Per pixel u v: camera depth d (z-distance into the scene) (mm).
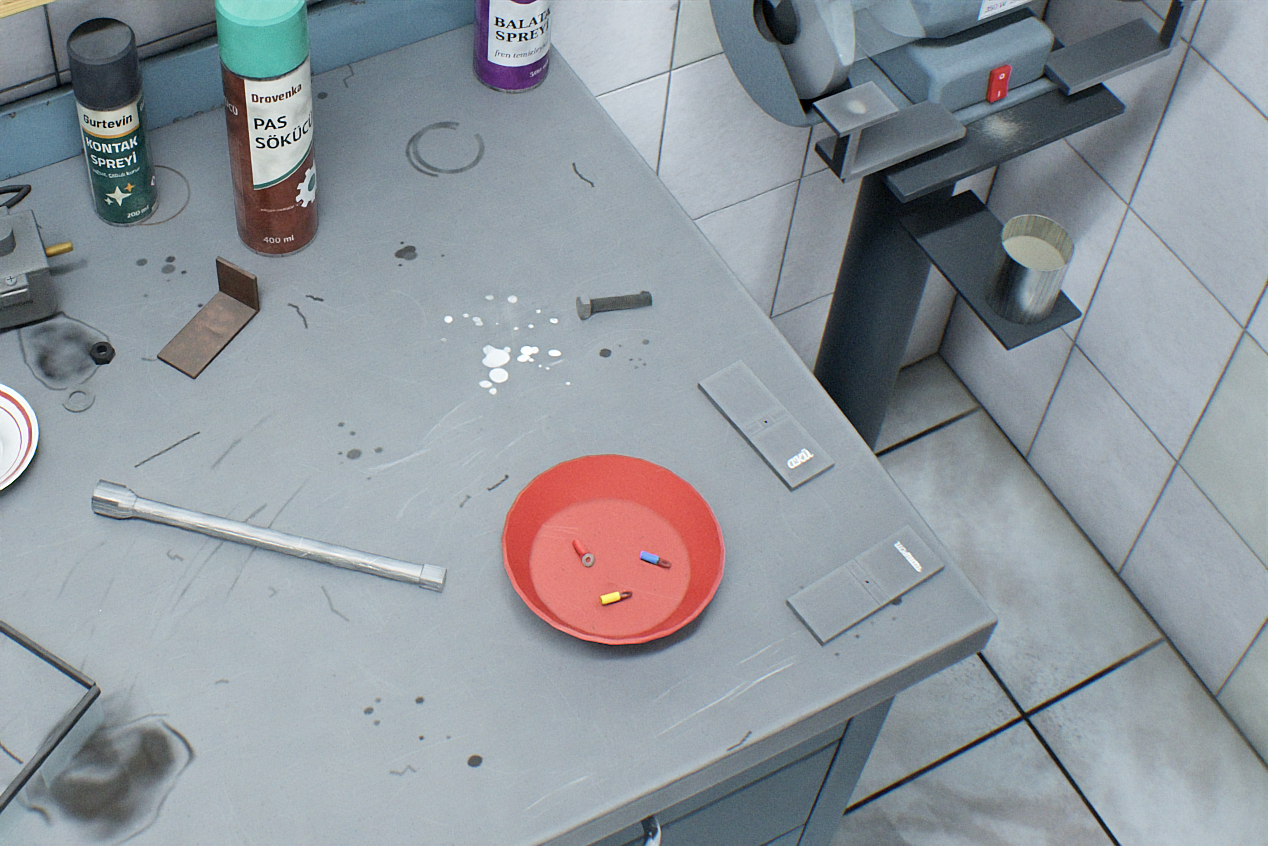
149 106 1519
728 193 1979
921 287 1818
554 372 1351
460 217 1459
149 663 1202
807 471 1273
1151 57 1589
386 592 1231
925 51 1553
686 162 1909
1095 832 1970
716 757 1136
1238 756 2016
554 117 1530
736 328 1370
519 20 1492
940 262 1672
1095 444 2165
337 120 1539
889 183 1551
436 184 1484
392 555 1251
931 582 1212
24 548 1267
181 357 1370
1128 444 2100
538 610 1169
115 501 1266
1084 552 2223
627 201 1462
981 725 2074
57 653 1210
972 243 1686
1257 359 1837
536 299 1398
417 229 1452
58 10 1431
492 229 1449
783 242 2093
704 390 1326
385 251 1438
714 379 1331
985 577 2209
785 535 1245
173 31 1495
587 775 1133
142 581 1246
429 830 1114
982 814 1998
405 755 1149
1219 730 2042
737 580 1223
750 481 1277
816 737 1307
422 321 1389
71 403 1348
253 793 1136
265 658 1201
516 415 1326
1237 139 1769
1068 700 2086
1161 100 1863
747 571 1227
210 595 1236
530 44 1515
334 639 1209
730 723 1151
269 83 1305
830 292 2215
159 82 1506
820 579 1213
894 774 2040
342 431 1324
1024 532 2249
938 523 2267
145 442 1325
